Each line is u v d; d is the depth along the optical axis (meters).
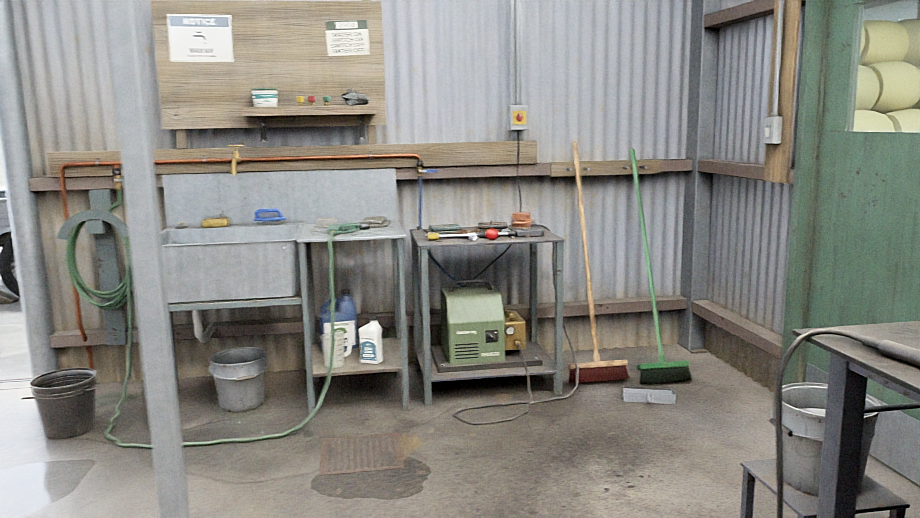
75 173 3.592
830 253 3.078
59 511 2.619
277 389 3.787
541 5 3.924
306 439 3.179
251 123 3.665
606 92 4.067
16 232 3.598
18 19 3.547
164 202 3.809
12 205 3.573
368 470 2.879
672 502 2.599
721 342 4.103
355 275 4.033
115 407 3.586
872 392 2.865
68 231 3.520
